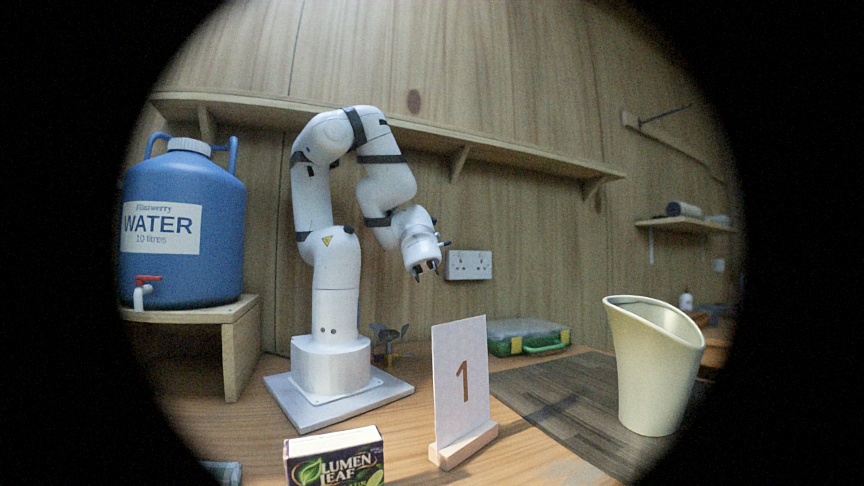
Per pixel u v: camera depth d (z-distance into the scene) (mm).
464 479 270
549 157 850
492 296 896
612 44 1262
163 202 372
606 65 1218
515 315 927
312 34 712
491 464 293
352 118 477
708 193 1621
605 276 1116
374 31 782
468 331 350
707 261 1559
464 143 760
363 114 490
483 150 808
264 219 656
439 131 707
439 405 303
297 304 677
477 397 348
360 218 746
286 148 681
